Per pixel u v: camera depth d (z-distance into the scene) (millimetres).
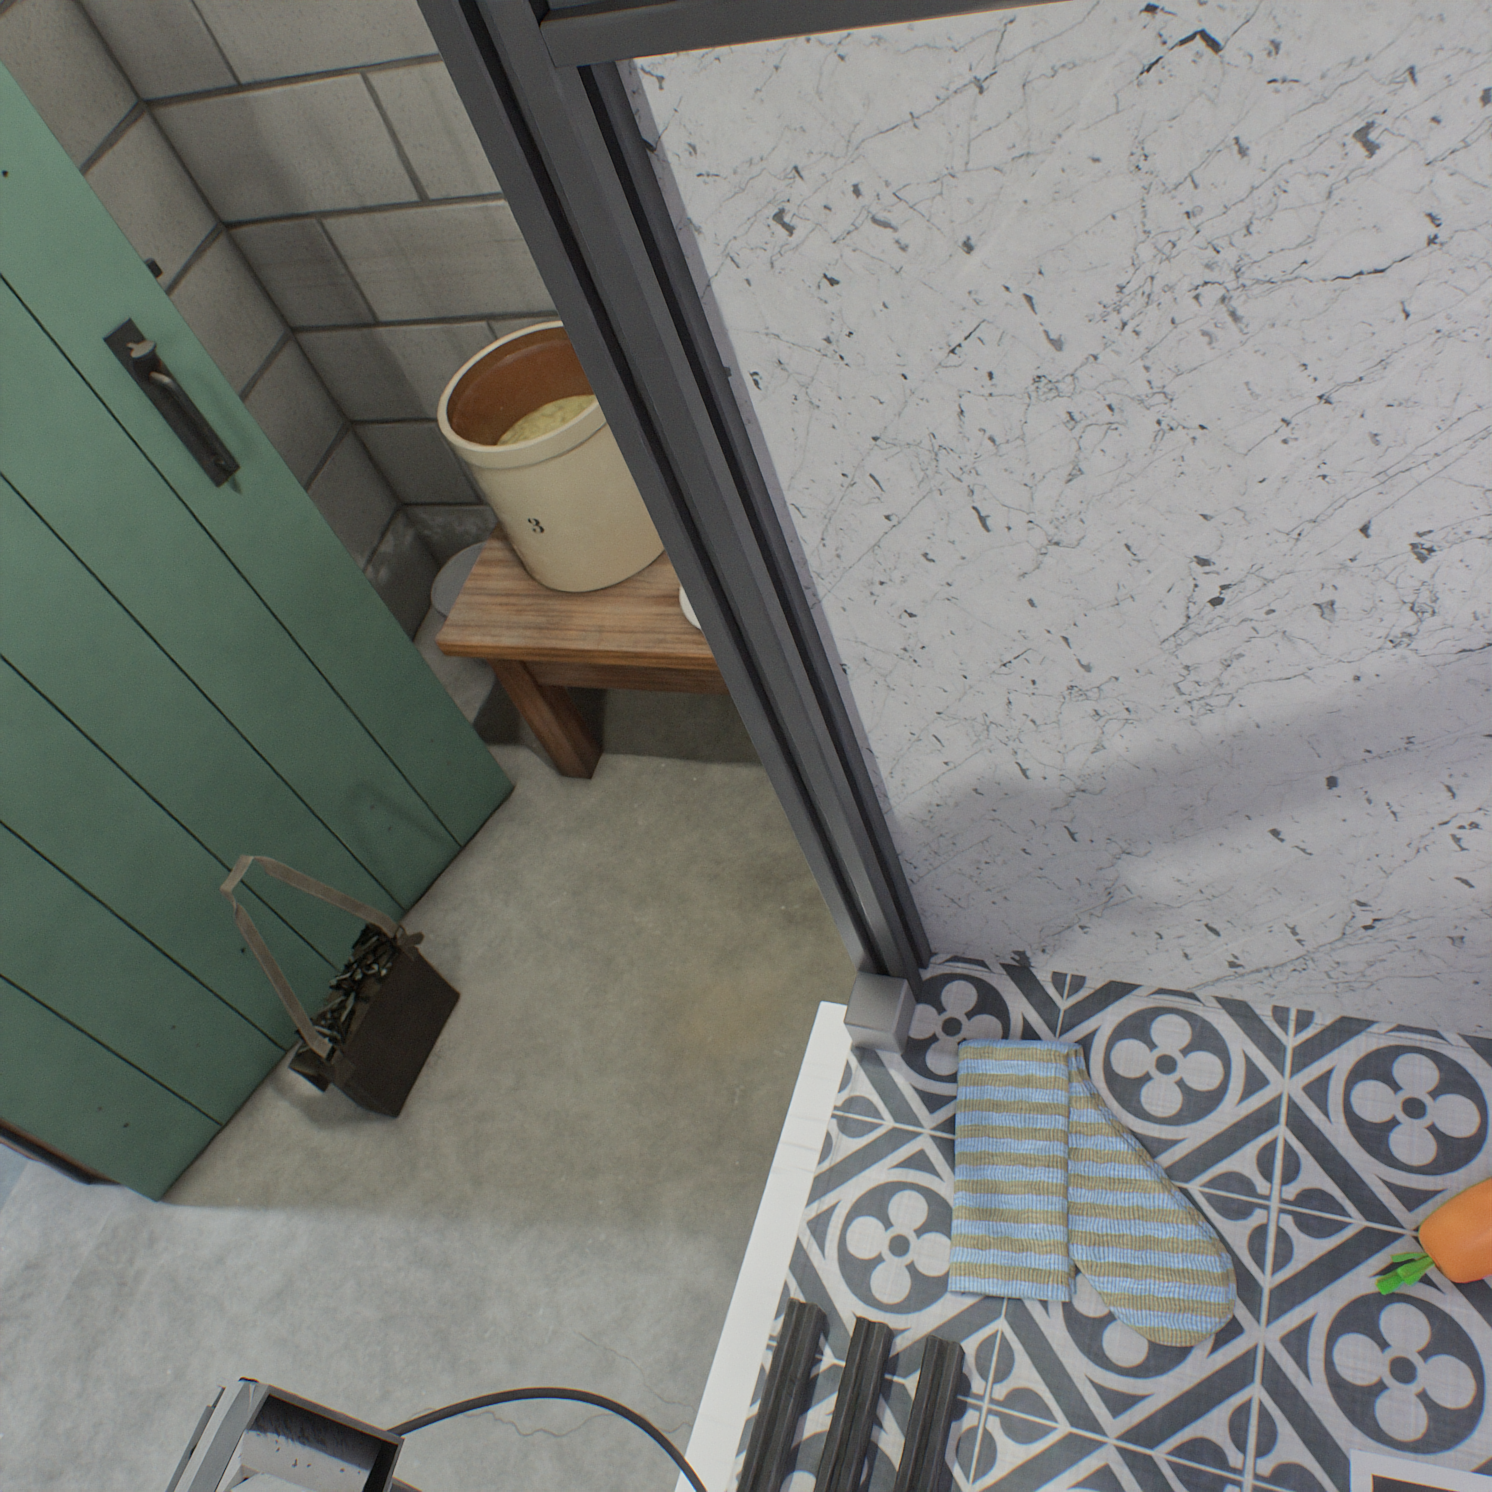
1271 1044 854
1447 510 516
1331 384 487
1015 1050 875
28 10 1801
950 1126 880
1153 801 729
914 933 914
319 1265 1899
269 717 1885
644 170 496
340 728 1989
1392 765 645
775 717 720
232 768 1865
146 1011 1890
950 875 863
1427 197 423
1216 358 494
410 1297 1833
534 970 2100
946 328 520
